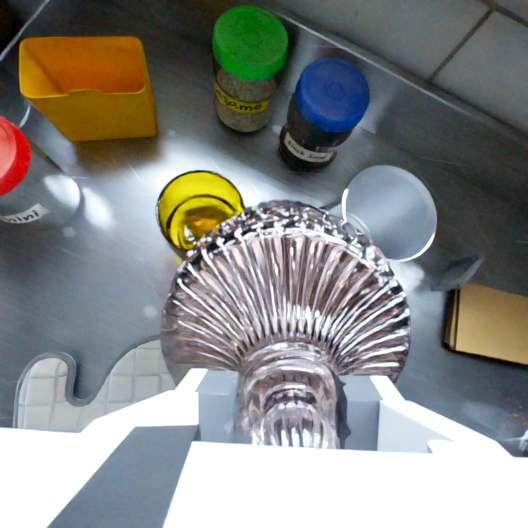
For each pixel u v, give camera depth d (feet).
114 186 1.118
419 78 1.050
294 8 1.007
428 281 1.239
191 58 1.251
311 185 1.234
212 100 1.233
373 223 1.126
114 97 0.928
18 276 1.020
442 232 1.287
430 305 1.223
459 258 1.278
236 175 1.194
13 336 0.988
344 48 1.015
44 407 0.890
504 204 1.359
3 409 0.949
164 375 0.953
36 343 0.994
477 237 1.309
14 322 0.995
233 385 0.278
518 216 1.359
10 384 0.964
